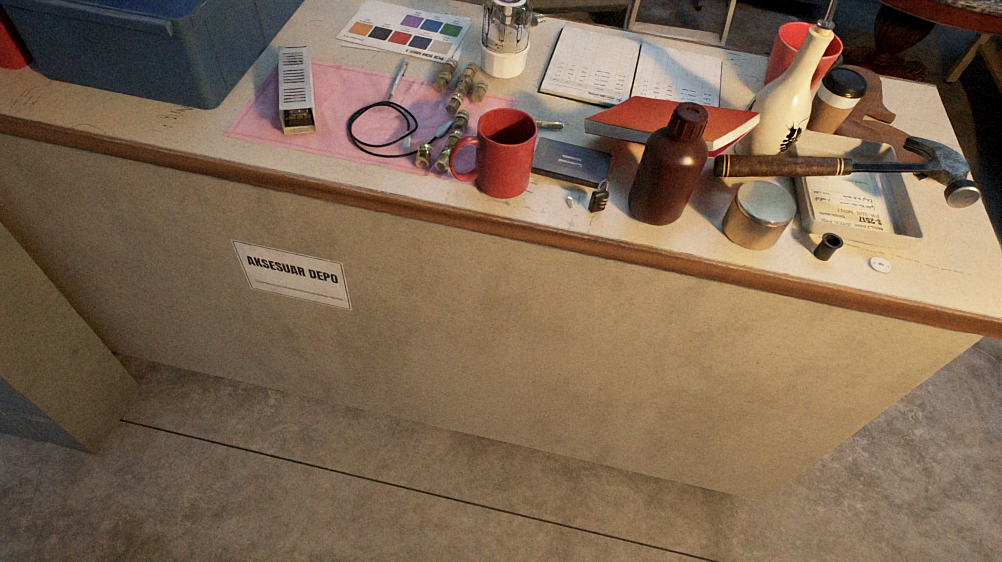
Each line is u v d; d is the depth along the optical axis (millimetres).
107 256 1217
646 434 1333
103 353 1471
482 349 1196
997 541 1554
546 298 1024
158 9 1088
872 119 1049
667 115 911
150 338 1481
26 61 964
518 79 1046
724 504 1561
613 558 1462
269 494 1495
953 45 3056
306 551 1423
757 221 801
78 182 1043
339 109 961
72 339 1361
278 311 1247
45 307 1267
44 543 1393
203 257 1146
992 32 1828
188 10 1093
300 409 1634
